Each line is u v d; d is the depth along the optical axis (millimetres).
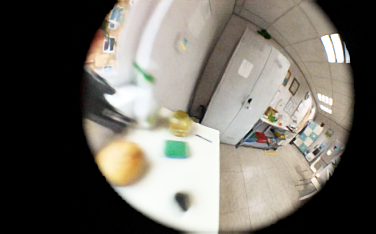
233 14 803
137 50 150
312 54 476
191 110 1580
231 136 1195
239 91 879
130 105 160
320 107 1262
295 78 1170
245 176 717
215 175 168
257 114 1006
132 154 69
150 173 84
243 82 835
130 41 104
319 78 652
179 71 480
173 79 447
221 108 975
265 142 1505
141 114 154
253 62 737
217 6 335
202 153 238
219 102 942
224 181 599
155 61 222
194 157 208
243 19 835
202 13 279
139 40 134
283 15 353
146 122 175
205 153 243
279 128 1087
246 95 874
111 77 86
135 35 109
